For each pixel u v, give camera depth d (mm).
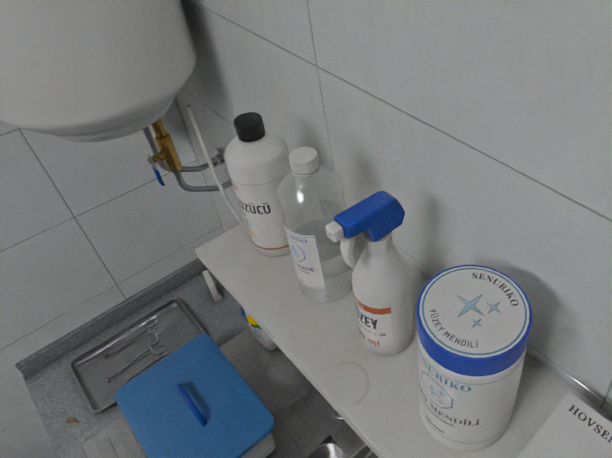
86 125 775
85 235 1258
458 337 459
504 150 510
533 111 459
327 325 691
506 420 550
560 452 494
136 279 1418
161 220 1392
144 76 786
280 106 842
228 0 794
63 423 1202
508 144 502
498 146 513
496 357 443
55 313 1290
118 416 1213
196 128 954
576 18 386
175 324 1408
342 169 788
